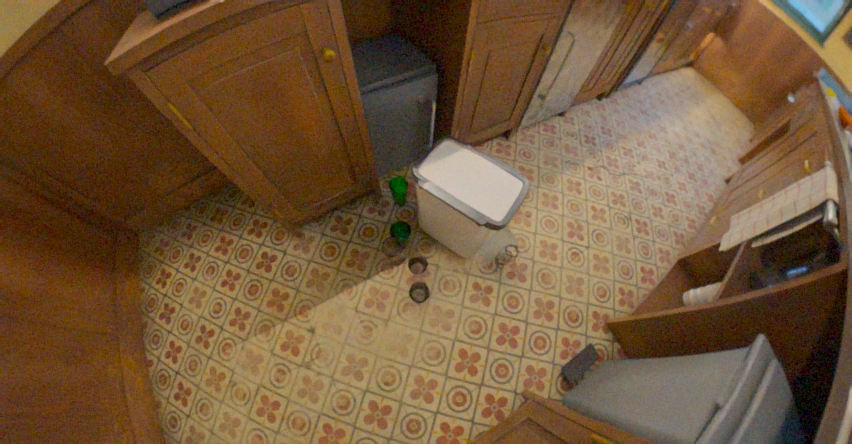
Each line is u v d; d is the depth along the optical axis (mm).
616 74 1311
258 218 1165
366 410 812
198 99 447
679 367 491
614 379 681
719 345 463
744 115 1662
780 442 177
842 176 224
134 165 869
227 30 378
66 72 452
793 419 187
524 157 1307
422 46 892
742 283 489
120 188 895
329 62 518
